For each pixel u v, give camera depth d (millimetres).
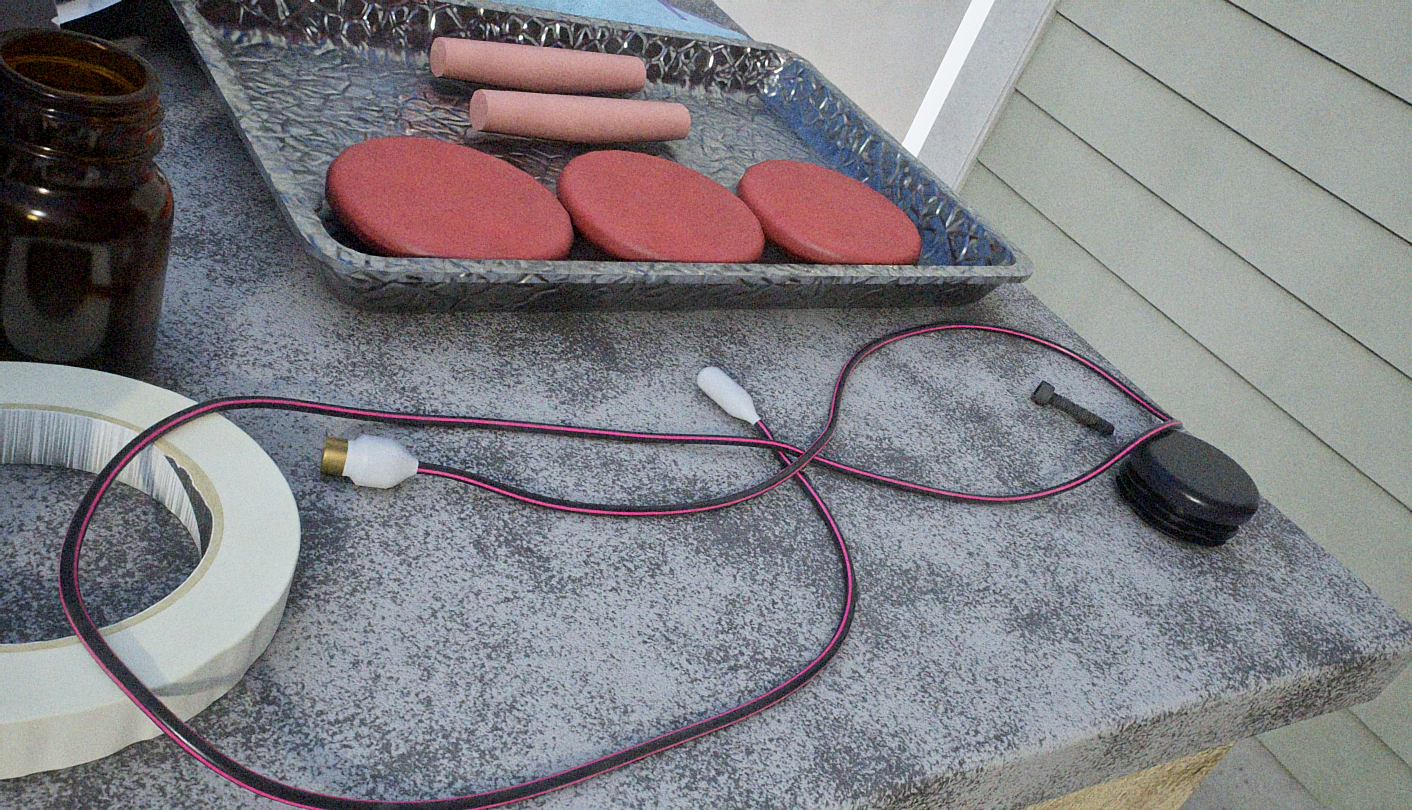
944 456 501
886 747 365
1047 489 492
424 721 318
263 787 278
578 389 452
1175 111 1651
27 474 339
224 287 429
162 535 337
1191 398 1647
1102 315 1746
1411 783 1475
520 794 307
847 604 403
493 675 336
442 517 377
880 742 366
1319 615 502
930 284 575
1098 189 1744
